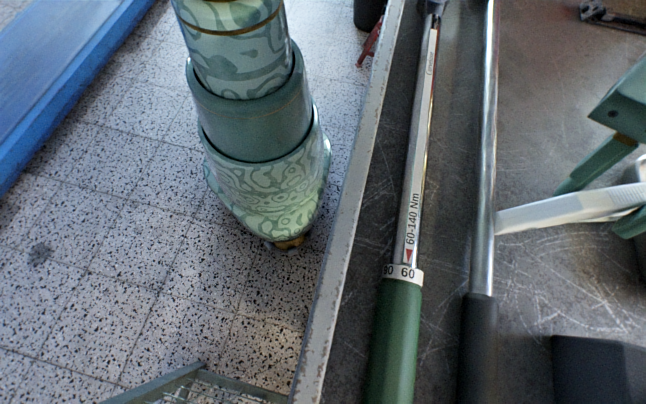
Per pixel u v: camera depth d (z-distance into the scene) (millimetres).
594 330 238
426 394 216
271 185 721
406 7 398
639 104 166
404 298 211
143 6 1571
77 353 950
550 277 255
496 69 328
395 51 362
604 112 179
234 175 692
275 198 778
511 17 398
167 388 690
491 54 337
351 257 255
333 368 220
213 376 867
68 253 1078
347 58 1544
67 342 961
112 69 1450
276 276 1073
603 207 219
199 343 975
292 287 1059
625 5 419
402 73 347
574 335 236
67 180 1197
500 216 254
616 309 246
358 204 179
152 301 1022
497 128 319
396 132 312
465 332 218
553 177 296
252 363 957
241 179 698
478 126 305
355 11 1568
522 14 402
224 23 400
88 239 1102
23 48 1306
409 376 194
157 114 1349
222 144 622
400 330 202
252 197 765
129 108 1357
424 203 279
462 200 282
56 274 1046
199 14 394
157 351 961
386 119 318
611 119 179
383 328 208
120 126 1314
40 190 1175
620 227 224
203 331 990
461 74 351
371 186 284
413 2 403
